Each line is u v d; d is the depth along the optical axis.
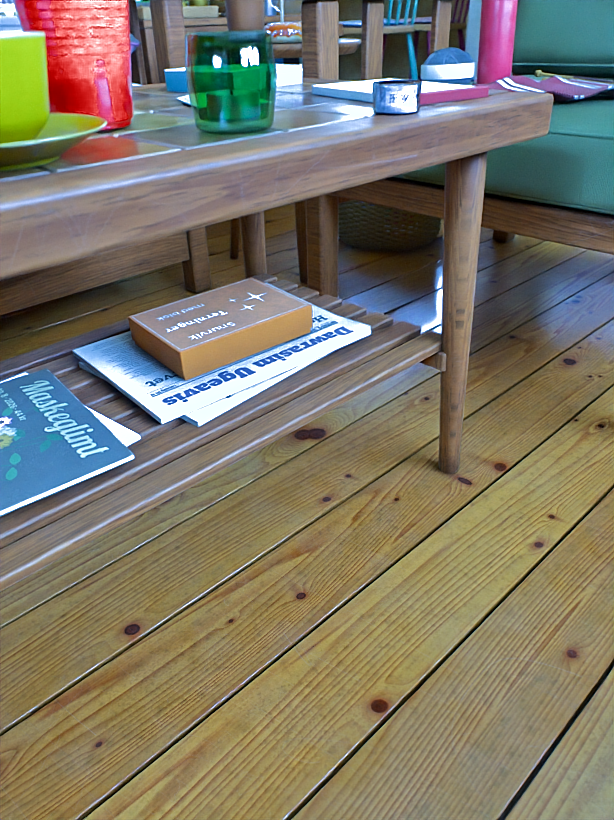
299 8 3.372
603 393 1.047
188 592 0.699
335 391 0.682
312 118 0.537
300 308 0.739
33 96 0.376
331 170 0.469
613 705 0.576
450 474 0.865
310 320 0.755
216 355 0.690
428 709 0.576
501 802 0.508
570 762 0.534
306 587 0.701
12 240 0.330
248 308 0.745
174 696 0.593
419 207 1.037
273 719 0.571
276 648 0.635
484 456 0.898
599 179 0.813
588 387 1.053
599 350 1.164
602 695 0.584
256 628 0.656
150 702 0.589
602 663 0.612
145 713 0.579
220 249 1.712
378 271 1.541
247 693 0.594
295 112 0.571
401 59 4.183
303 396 0.674
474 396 1.037
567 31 1.262
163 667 0.620
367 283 1.475
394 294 1.414
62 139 0.365
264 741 0.554
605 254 1.607
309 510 0.809
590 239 0.864
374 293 1.422
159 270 1.585
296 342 0.751
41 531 0.506
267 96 0.689
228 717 0.574
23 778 0.533
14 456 0.572
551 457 0.892
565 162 0.835
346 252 1.668
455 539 0.759
